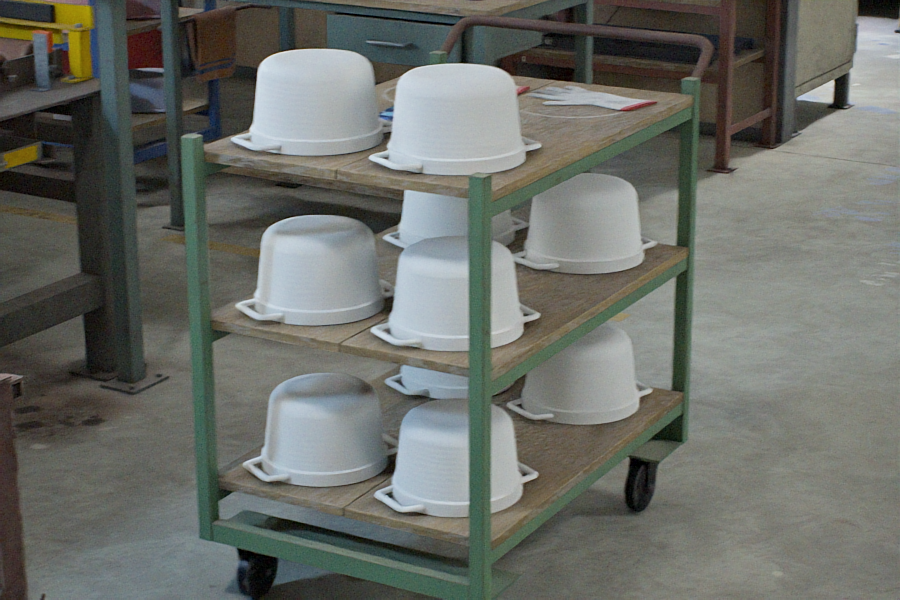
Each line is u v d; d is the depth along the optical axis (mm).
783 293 5800
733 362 5246
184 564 4108
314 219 3841
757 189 6903
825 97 8294
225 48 6672
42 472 4568
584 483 3915
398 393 4300
